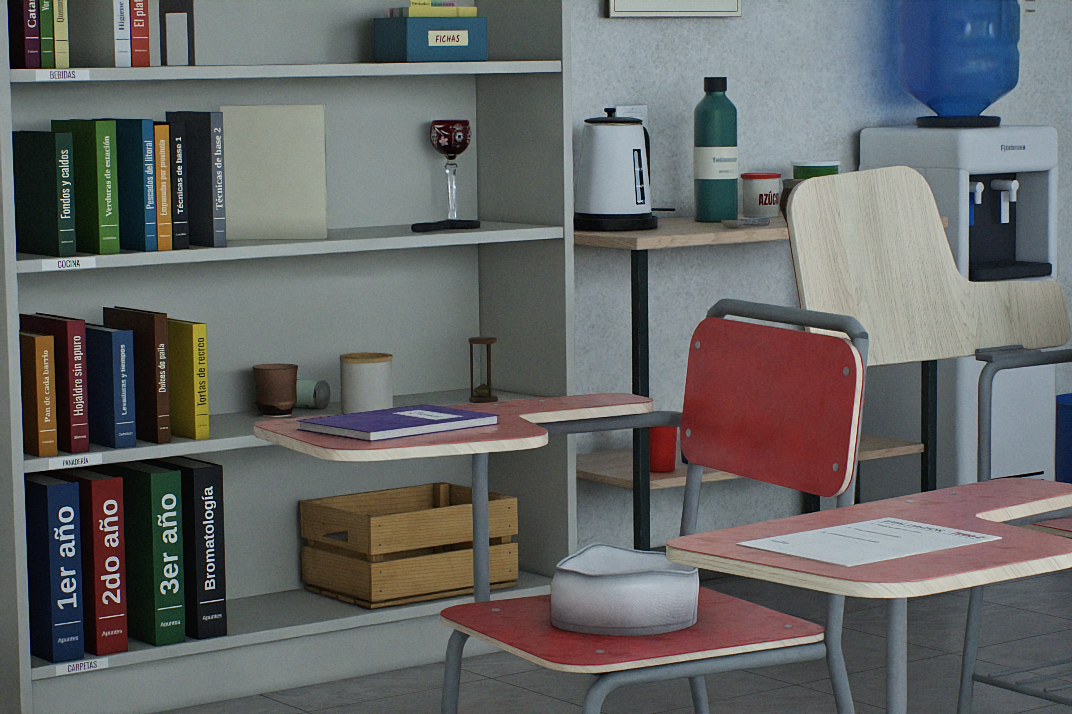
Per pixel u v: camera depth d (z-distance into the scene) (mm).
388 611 4999
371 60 5215
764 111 5844
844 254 4186
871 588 2376
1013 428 5879
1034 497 2800
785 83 5874
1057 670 4967
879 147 5916
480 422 3384
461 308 5393
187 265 5009
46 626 4611
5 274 4472
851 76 5990
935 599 5617
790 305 5938
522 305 5298
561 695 4824
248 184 4903
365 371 4995
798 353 3401
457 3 5324
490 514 5142
